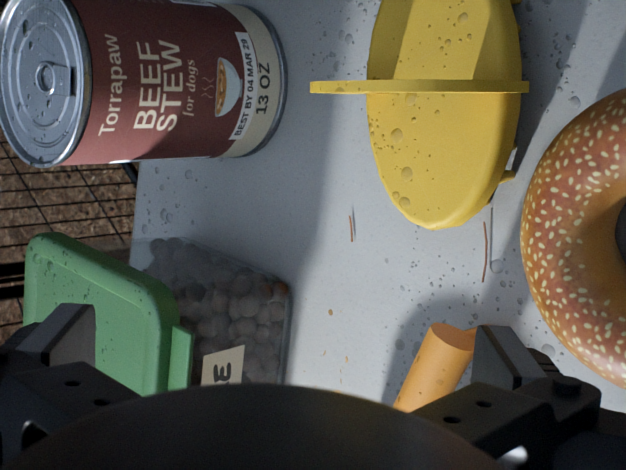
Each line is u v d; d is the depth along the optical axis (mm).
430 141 350
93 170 1734
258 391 81
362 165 410
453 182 344
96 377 139
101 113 370
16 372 154
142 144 398
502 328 199
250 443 70
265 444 70
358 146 410
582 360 311
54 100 383
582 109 332
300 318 449
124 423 78
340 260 426
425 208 355
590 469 157
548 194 308
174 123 400
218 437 71
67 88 371
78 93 368
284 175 446
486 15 326
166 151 414
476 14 329
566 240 308
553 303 312
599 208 304
